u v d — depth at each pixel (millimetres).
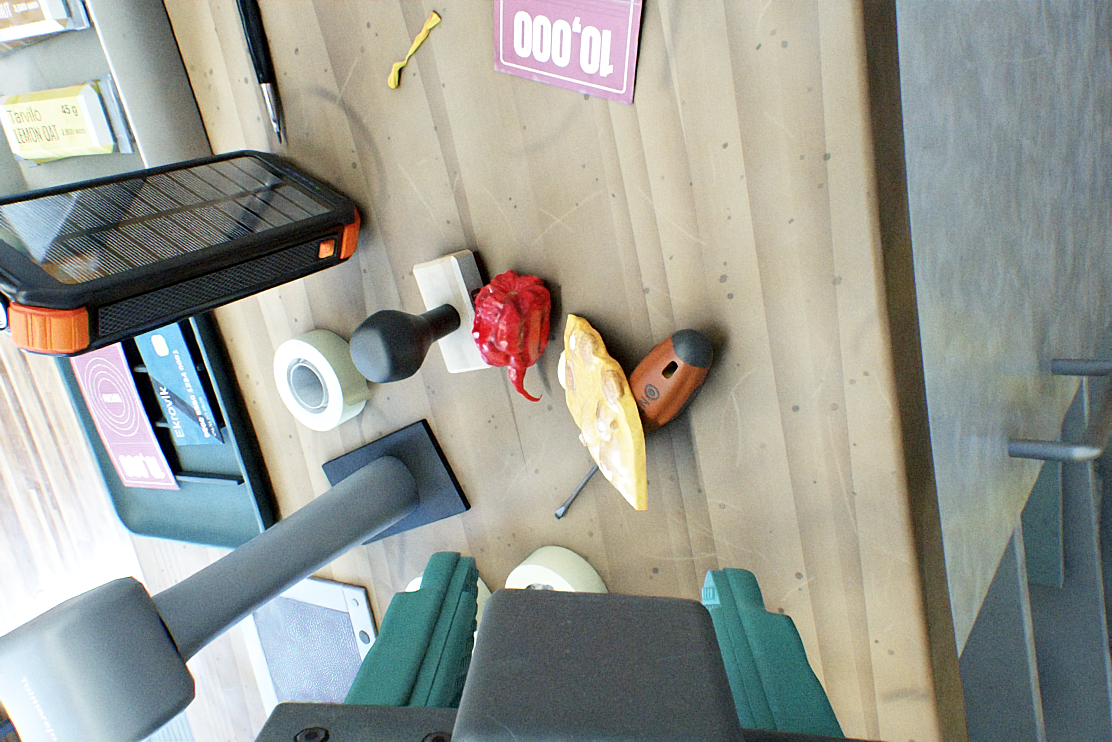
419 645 178
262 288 447
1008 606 672
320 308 535
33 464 3145
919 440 379
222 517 668
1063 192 617
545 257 429
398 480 527
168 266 396
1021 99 517
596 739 100
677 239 385
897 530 374
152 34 515
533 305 416
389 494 521
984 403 469
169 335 611
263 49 484
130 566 3008
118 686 412
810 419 379
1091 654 944
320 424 540
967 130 435
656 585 458
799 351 371
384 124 459
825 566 398
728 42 346
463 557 219
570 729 101
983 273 464
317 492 599
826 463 381
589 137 394
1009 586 666
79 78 581
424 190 458
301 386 547
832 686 418
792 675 174
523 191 423
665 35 359
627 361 422
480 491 510
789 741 138
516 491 493
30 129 570
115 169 594
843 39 324
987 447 473
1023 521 916
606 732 101
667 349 379
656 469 433
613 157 390
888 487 370
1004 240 497
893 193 350
